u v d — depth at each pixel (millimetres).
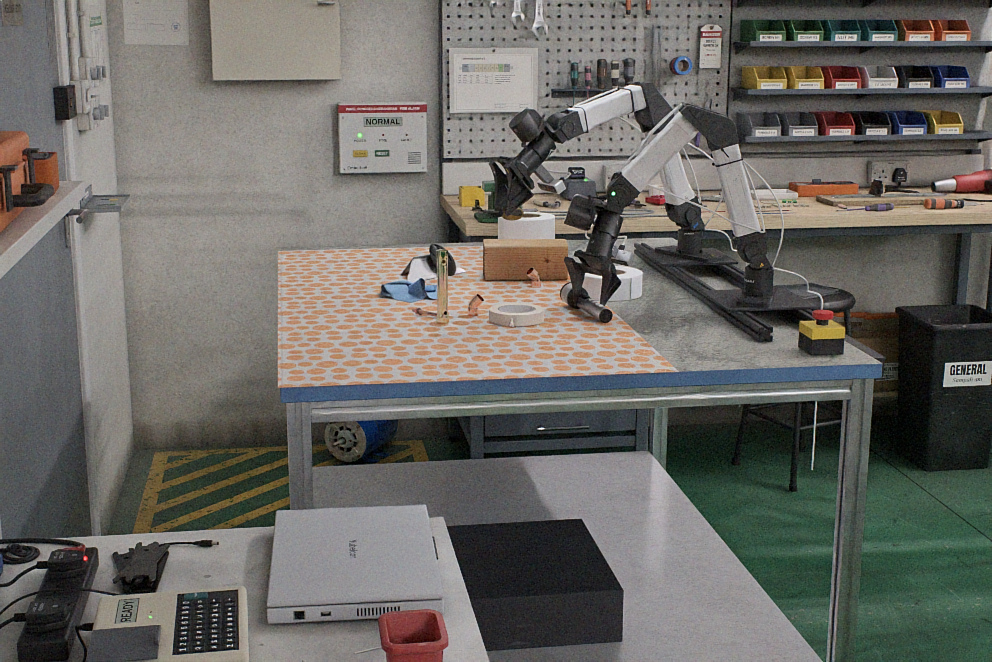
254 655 1727
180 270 4705
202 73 4564
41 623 1719
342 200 4735
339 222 4751
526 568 2952
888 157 4915
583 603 2838
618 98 3278
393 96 4679
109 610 1728
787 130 4693
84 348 3675
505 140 4687
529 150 3221
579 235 4218
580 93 4688
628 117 4696
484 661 1712
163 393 4796
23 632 1716
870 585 3715
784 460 4732
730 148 2878
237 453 4793
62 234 3462
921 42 4667
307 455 2461
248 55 4457
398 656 1608
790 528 4118
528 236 3608
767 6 4742
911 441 4708
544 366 2554
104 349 4150
